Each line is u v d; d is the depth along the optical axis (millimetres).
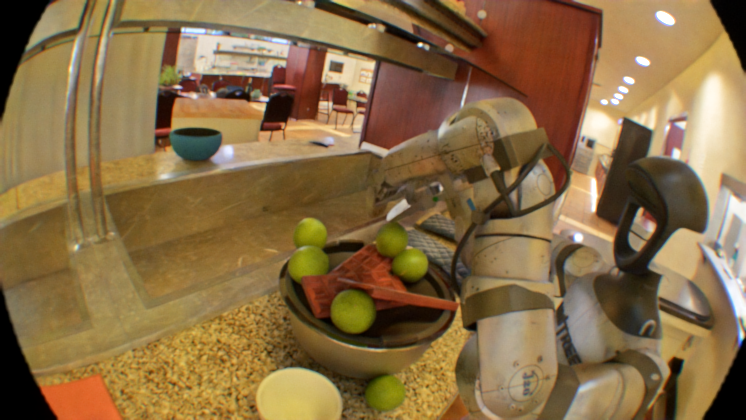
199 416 310
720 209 1324
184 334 431
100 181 499
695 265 1509
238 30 723
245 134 2170
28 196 539
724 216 3160
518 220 211
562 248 512
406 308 458
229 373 395
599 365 212
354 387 431
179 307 461
